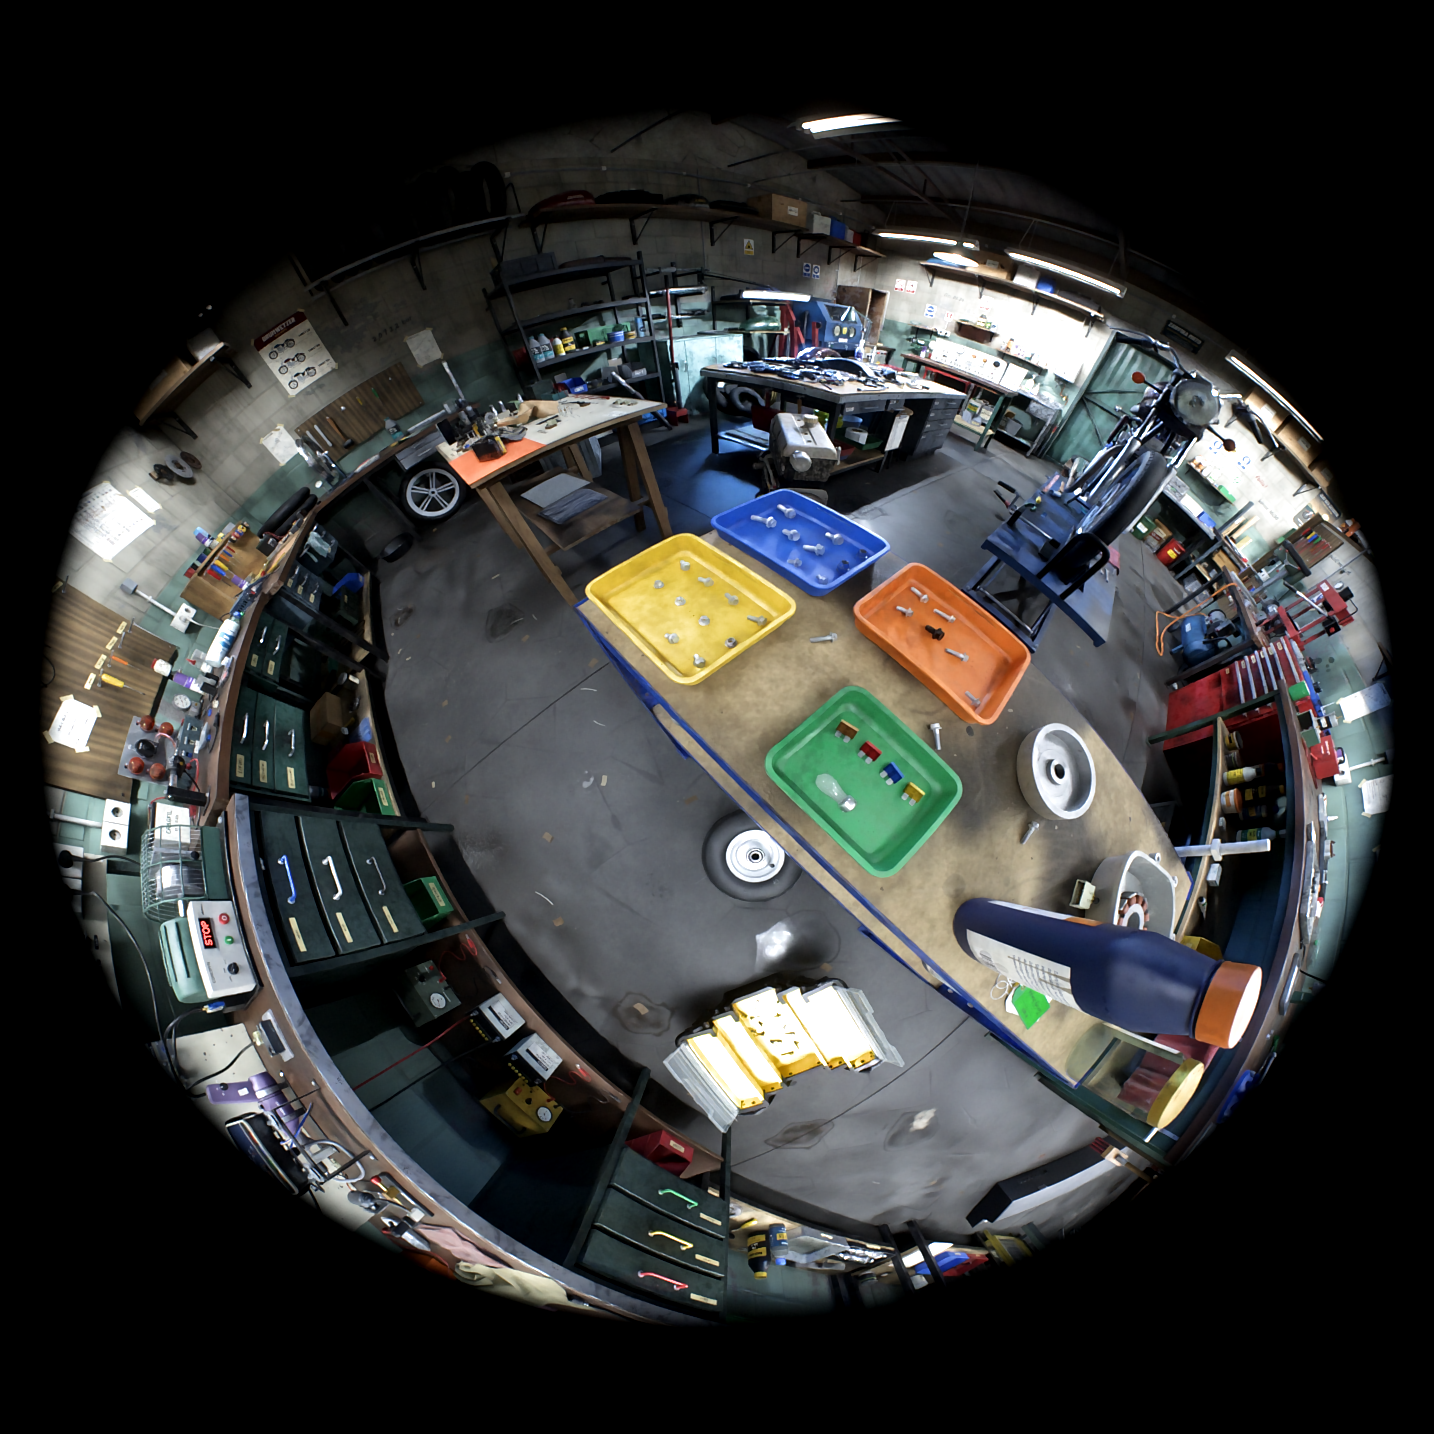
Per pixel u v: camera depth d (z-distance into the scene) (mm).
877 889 241
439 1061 496
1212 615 858
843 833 260
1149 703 1108
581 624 1409
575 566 1570
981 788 267
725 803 1091
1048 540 884
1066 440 2069
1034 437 2310
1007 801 259
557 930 930
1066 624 1334
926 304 1599
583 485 1418
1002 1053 579
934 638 325
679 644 338
